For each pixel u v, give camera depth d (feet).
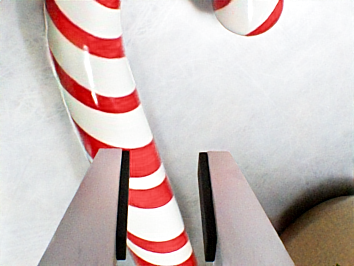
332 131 0.825
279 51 0.730
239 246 0.416
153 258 0.739
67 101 0.617
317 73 0.765
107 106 0.609
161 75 0.696
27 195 0.721
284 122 0.789
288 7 0.702
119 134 0.630
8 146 0.679
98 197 0.459
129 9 0.642
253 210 0.452
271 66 0.737
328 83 0.780
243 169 0.808
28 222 0.742
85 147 0.651
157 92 0.706
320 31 0.734
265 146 0.800
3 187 0.705
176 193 0.793
